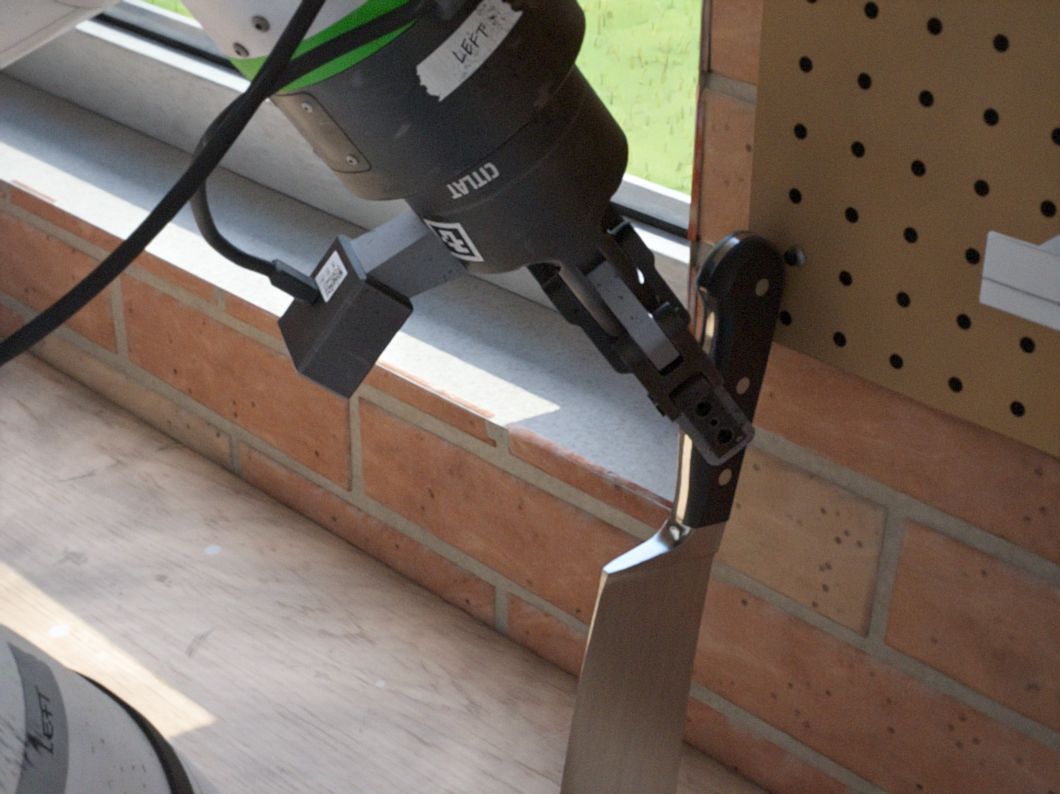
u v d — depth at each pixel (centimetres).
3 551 100.6
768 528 78.2
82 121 125.5
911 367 66.3
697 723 86.3
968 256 62.8
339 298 61.8
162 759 45.6
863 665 77.1
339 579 98.4
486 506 92.0
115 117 124.8
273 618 95.2
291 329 63.9
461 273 63.0
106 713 43.9
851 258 66.5
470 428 90.7
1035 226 60.5
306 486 103.5
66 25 58.2
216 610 95.8
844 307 67.6
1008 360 63.2
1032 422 63.4
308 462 102.4
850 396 72.3
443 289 102.4
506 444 89.2
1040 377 62.5
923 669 75.2
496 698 89.5
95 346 116.1
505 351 95.8
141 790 43.2
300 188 112.5
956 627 72.5
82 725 41.6
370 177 58.3
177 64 117.8
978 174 61.4
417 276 62.4
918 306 65.1
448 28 54.8
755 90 70.5
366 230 109.5
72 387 117.1
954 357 64.8
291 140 111.3
